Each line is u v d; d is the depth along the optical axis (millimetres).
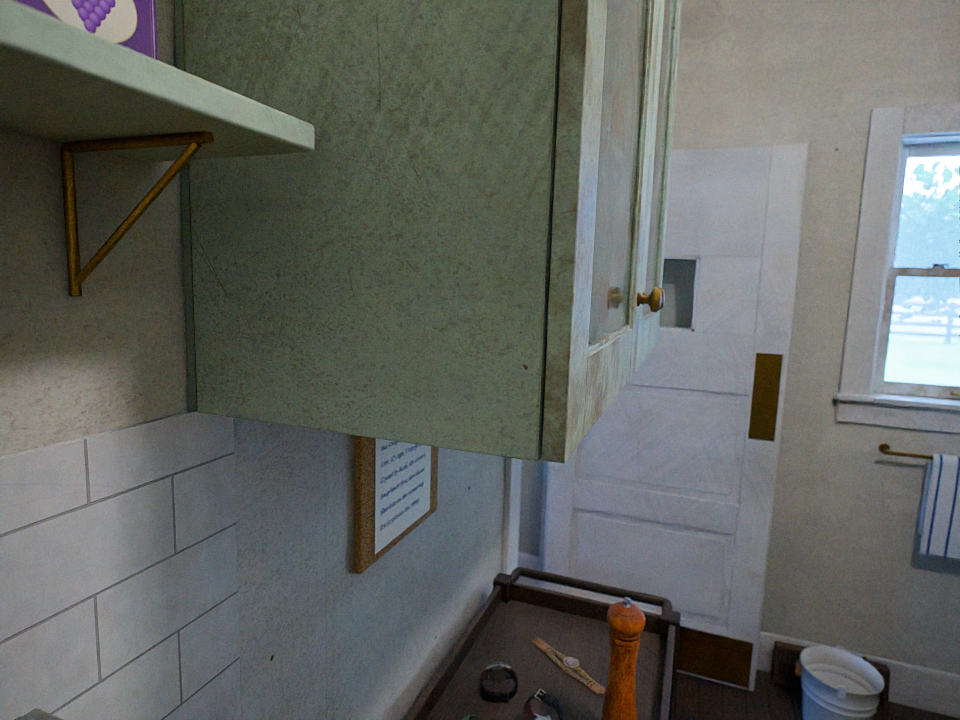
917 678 2147
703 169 2067
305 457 714
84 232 439
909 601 2142
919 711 2143
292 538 702
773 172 1986
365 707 904
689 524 2224
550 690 1063
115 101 307
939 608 2110
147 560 503
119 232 403
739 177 2027
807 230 2125
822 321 2141
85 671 457
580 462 2370
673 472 2229
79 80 274
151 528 504
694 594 2251
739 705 2145
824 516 2212
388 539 901
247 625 640
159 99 302
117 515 473
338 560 801
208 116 332
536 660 1145
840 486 2181
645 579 2317
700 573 2233
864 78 2012
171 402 524
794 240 1985
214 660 585
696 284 2121
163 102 306
